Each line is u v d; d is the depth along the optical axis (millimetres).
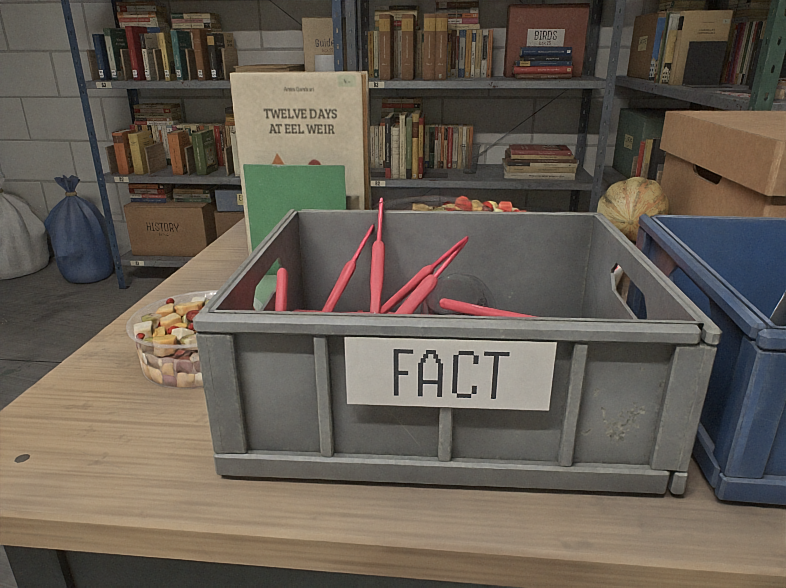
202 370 352
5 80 3080
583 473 361
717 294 371
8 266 3047
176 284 709
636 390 345
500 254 559
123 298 2866
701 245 535
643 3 2642
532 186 2565
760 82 1364
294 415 369
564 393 349
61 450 415
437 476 370
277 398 365
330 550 343
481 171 2789
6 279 3116
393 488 377
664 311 373
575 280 564
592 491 374
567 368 343
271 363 355
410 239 559
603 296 504
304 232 564
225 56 2529
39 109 3121
